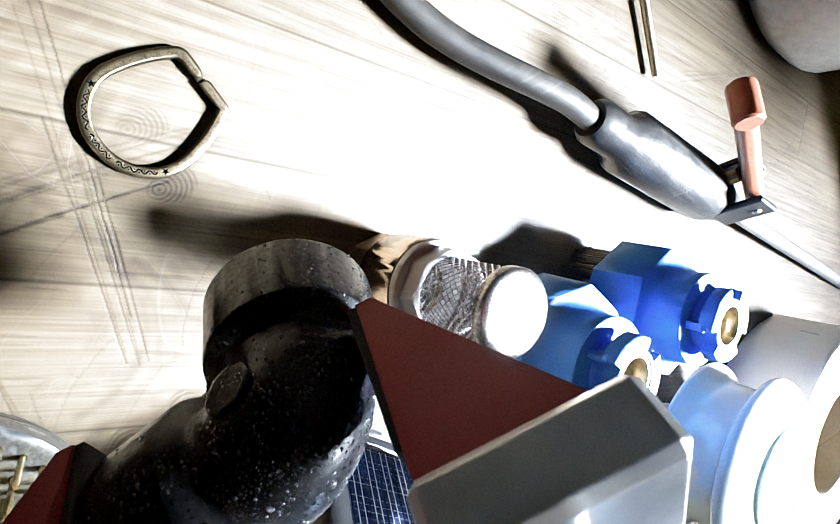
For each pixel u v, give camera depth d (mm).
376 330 90
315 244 111
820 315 462
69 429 146
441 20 180
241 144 162
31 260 136
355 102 181
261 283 98
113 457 90
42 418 142
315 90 173
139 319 152
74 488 88
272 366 88
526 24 221
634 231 285
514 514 55
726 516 253
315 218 179
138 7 142
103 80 138
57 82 134
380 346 86
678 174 248
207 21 152
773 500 266
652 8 267
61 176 137
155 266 153
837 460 394
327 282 101
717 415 275
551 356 178
